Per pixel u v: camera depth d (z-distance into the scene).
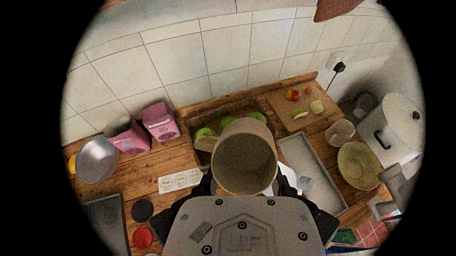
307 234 0.092
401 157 0.674
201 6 0.373
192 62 0.485
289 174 0.363
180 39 0.413
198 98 0.618
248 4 0.411
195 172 0.530
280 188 0.158
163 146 0.576
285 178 0.178
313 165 0.555
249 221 0.101
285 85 0.743
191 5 0.362
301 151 0.583
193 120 0.584
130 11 0.316
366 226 1.195
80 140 0.522
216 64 0.525
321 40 0.609
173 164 0.543
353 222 0.458
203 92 0.603
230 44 0.484
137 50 0.388
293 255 0.079
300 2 0.455
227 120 0.558
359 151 0.569
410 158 0.657
